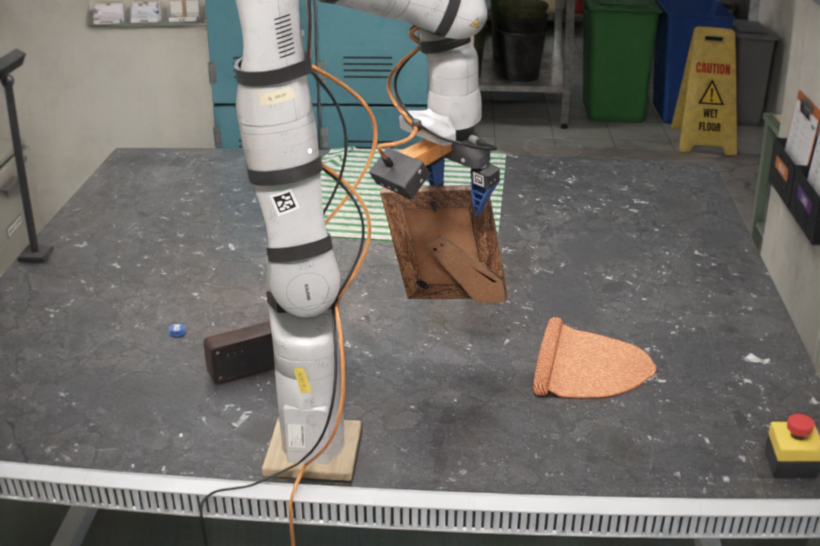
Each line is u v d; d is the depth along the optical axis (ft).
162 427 5.009
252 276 6.434
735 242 6.865
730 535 4.476
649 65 17.114
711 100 16.157
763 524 4.430
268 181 3.967
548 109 18.267
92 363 5.526
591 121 17.715
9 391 5.269
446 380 5.389
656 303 6.112
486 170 4.748
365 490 4.608
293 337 4.414
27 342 5.717
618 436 4.938
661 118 17.773
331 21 8.619
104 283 6.357
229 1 8.570
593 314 5.998
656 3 17.712
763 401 5.177
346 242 6.862
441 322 5.924
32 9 10.152
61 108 10.678
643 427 5.000
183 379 5.393
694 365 5.496
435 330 5.844
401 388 5.324
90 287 6.310
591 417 5.082
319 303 4.253
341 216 7.204
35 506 8.686
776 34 17.318
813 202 9.130
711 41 16.113
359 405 5.188
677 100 17.405
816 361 9.524
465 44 4.453
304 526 8.546
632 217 7.221
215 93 8.979
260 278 6.410
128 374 5.432
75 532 7.358
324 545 8.338
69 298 6.184
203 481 4.654
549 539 8.386
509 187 7.697
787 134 10.525
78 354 5.607
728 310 6.031
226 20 8.653
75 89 10.568
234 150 8.424
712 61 16.016
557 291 6.250
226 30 8.696
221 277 6.424
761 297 6.172
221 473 4.693
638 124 17.599
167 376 5.418
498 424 5.039
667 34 16.856
